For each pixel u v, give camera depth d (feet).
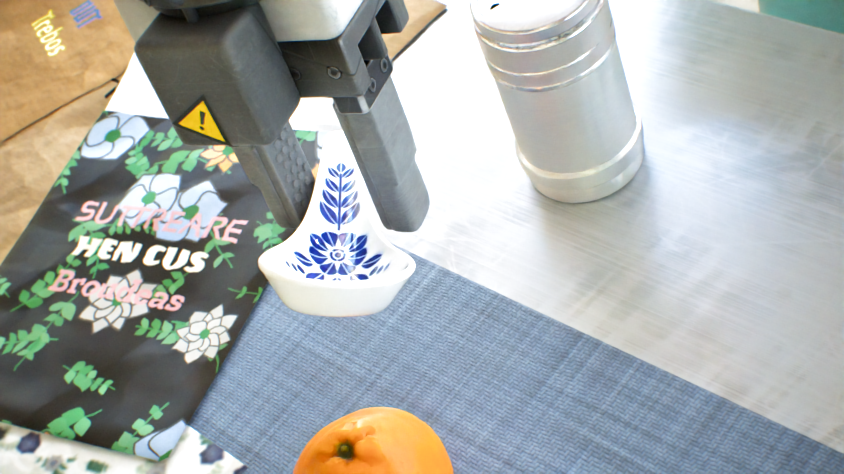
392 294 1.175
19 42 2.534
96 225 2.103
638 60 1.983
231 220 2.011
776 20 1.946
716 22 1.983
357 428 1.475
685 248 1.726
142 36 1.165
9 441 1.862
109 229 2.087
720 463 1.504
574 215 1.823
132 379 1.865
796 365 1.563
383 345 1.771
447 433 1.647
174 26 1.160
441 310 1.779
